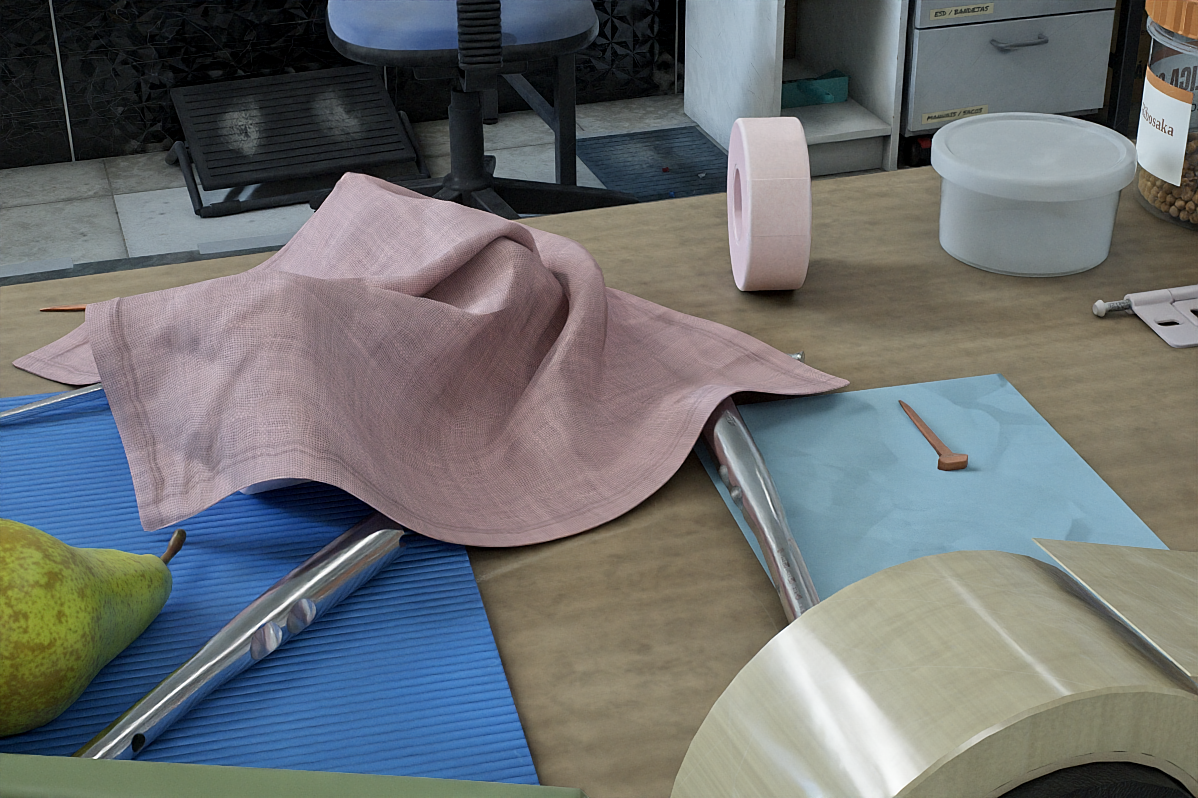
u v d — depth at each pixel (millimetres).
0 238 3131
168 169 3418
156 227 3170
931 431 641
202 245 3095
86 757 466
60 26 3336
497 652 525
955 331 719
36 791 417
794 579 542
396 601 548
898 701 317
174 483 573
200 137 3268
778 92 3230
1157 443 639
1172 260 778
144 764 428
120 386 577
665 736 498
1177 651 326
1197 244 793
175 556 570
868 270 771
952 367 691
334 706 503
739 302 744
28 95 3372
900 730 312
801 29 3650
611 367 683
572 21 2714
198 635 533
